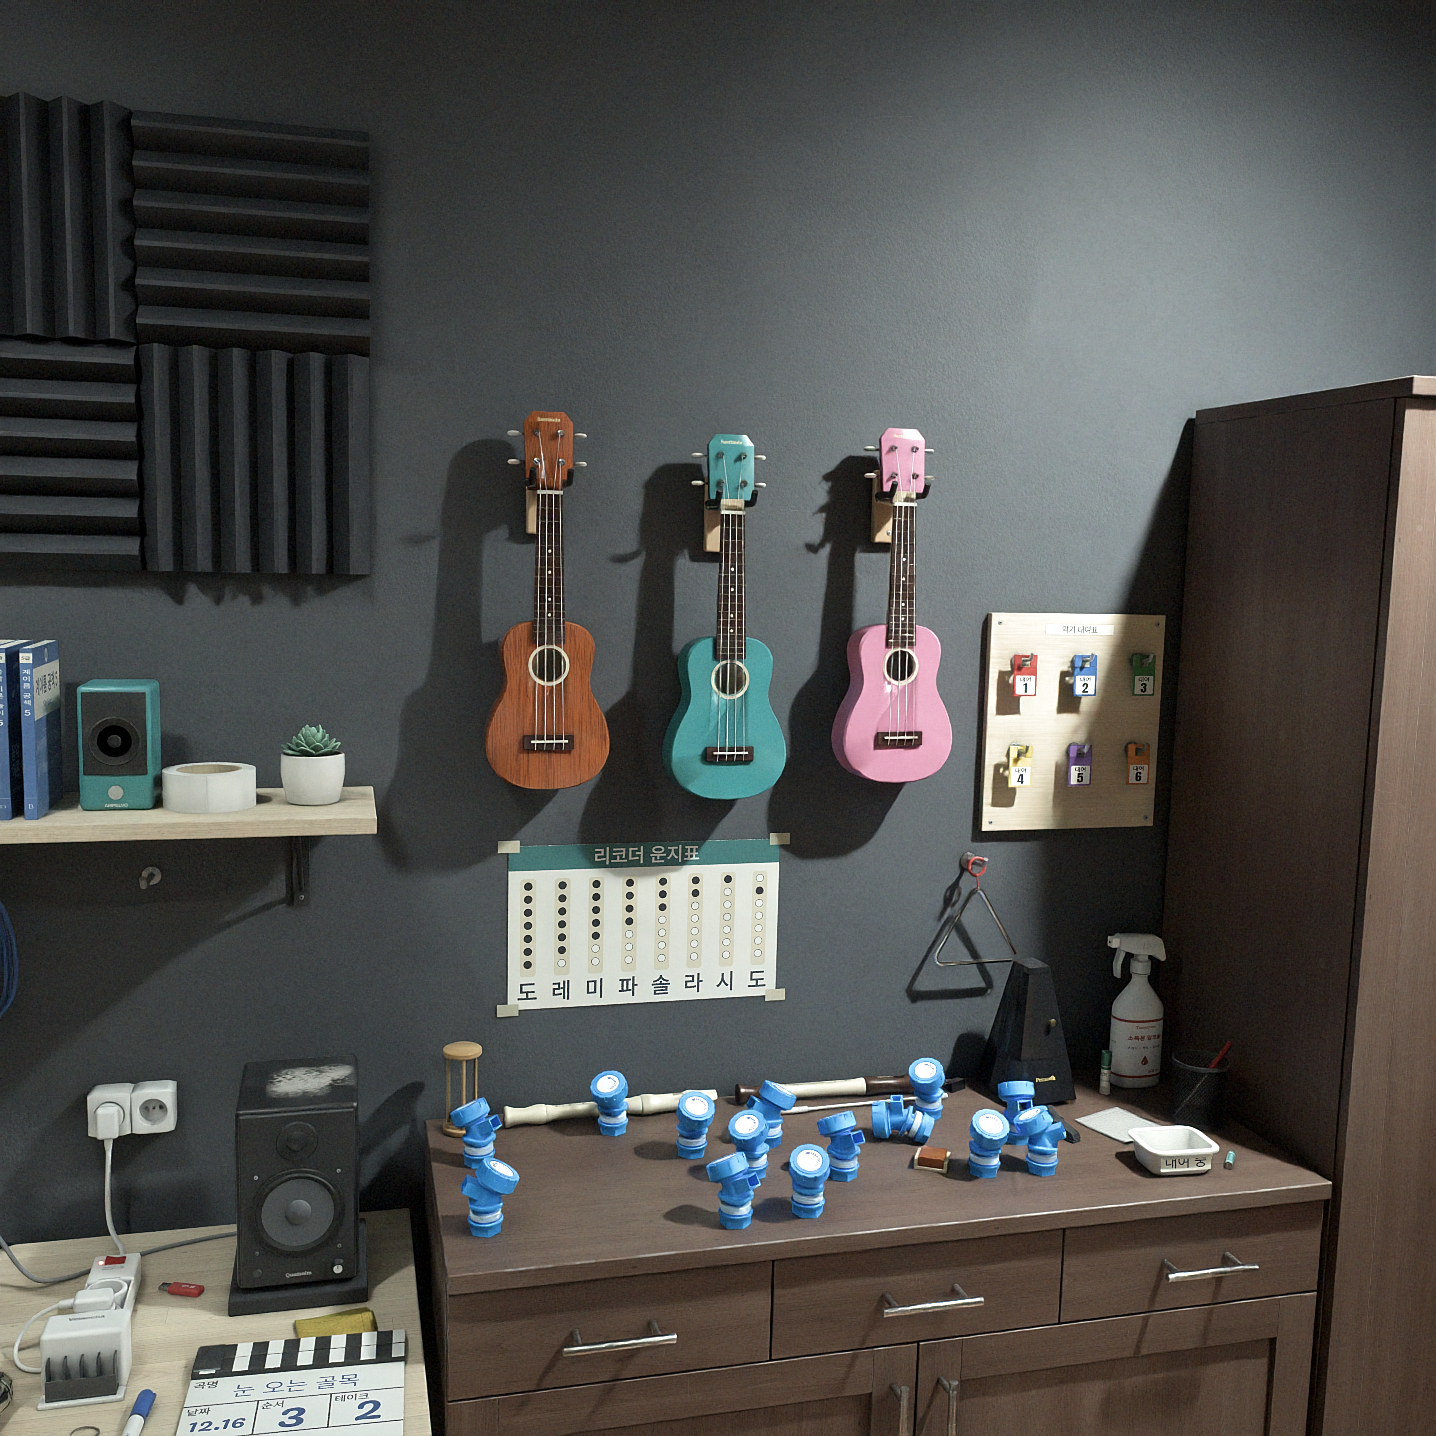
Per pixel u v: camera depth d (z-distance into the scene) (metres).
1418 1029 1.935
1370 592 1.862
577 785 1.984
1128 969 2.353
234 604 1.925
